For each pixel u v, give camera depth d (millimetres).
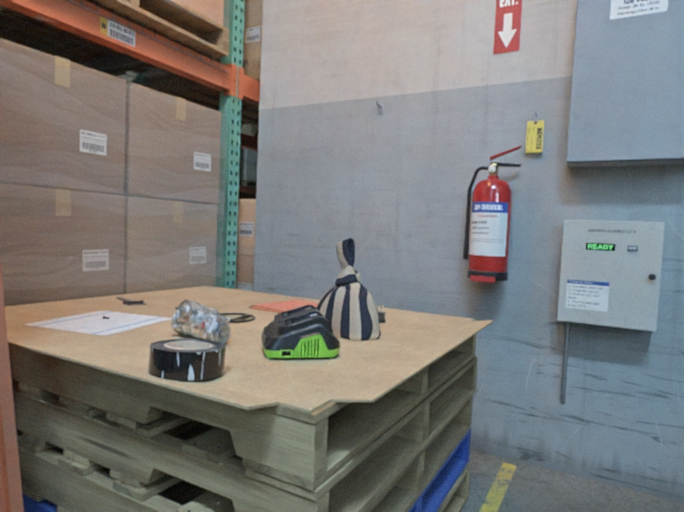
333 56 2294
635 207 1717
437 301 2078
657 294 1579
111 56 2304
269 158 2491
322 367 965
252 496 802
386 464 1056
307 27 2360
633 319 1614
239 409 803
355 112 2245
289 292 2452
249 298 1873
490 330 1973
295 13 2391
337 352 1037
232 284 2521
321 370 943
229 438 910
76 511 1024
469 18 1981
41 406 1099
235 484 820
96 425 1002
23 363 1115
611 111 1622
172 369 817
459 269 2028
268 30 2474
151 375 835
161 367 822
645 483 1724
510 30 1903
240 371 913
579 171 1800
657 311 1581
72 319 1322
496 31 1929
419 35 2086
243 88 2473
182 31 2015
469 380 1604
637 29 1581
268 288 2516
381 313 1465
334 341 1027
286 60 2425
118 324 1281
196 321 1133
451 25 2018
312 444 734
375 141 2200
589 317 1677
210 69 2266
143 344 1086
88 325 1255
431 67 2064
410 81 2111
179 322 1140
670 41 1538
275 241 2486
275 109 2465
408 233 2134
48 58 1569
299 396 790
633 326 1614
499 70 1930
